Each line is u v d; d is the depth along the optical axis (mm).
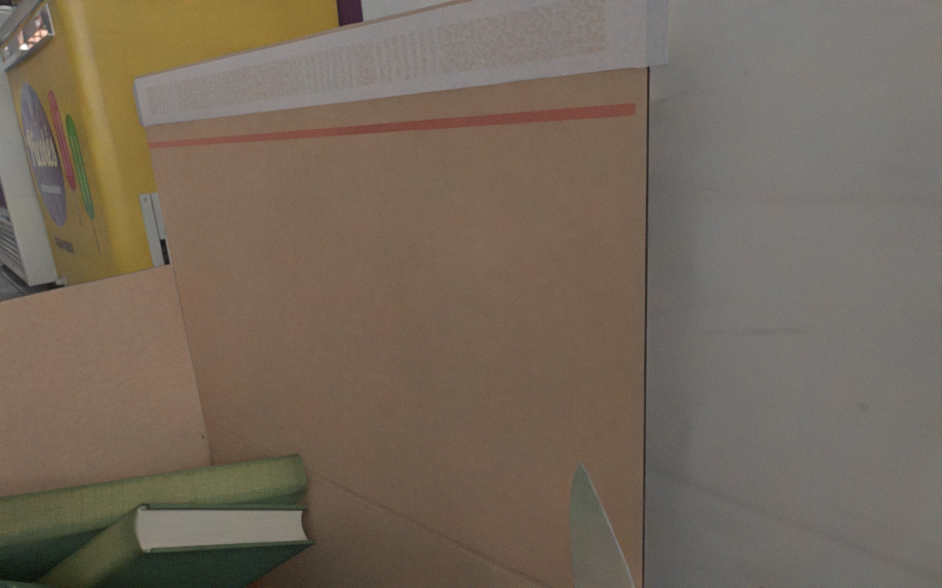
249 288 464
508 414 327
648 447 372
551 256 284
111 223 1213
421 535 404
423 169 321
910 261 252
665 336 345
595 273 272
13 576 386
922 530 272
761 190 289
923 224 246
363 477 430
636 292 262
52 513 368
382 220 351
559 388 301
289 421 476
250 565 452
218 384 538
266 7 1358
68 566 382
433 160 316
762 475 322
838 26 251
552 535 328
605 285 270
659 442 365
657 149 323
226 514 423
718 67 290
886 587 289
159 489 407
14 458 457
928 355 255
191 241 504
